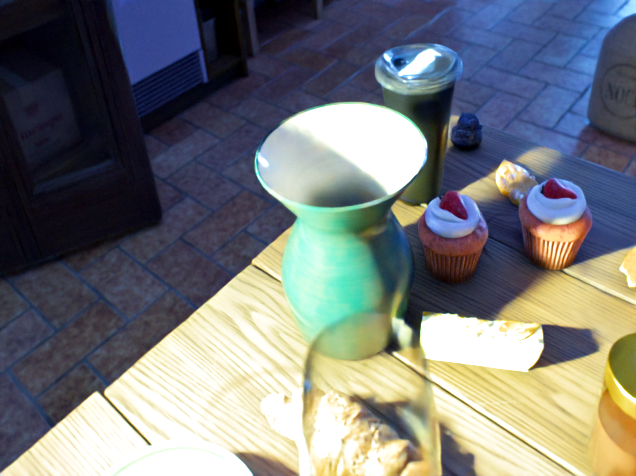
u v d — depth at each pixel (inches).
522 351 21.96
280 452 20.81
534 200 25.44
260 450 20.93
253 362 23.76
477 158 32.56
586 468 19.48
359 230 20.87
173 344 24.78
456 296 25.40
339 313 21.61
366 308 21.59
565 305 24.54
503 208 29.33
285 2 141.54
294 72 114.63
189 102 107.52
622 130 88.14
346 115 23.68
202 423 21.92
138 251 80.11
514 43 115.72
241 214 84.05
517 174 30.72
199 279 75.18
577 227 24.70
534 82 104.09
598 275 25.59
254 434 21.41
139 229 83.65
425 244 25.29
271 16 135.99
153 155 97.26
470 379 22.33
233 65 111.74
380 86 107.89
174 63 102.76
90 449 21.53
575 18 121.82
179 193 88.99
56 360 67.54
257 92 109.98
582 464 19.59
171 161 95.50
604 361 22.41
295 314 23.07
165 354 24.43
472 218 24.73
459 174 31.64
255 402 22.39
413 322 24.56
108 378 65.05
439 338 22.57
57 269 78.81
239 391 22.81
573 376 22.05
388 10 132.82
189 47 102.96
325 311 21.72
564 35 116.44
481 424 20.95
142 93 98.74
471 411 21.35
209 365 23.83
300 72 114.42
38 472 21.04
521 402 21.44
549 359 22.68
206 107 107.49
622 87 85.66
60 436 22.03
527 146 32.99
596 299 24.63
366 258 21.41
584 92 100.41
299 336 24.53
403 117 22.60
